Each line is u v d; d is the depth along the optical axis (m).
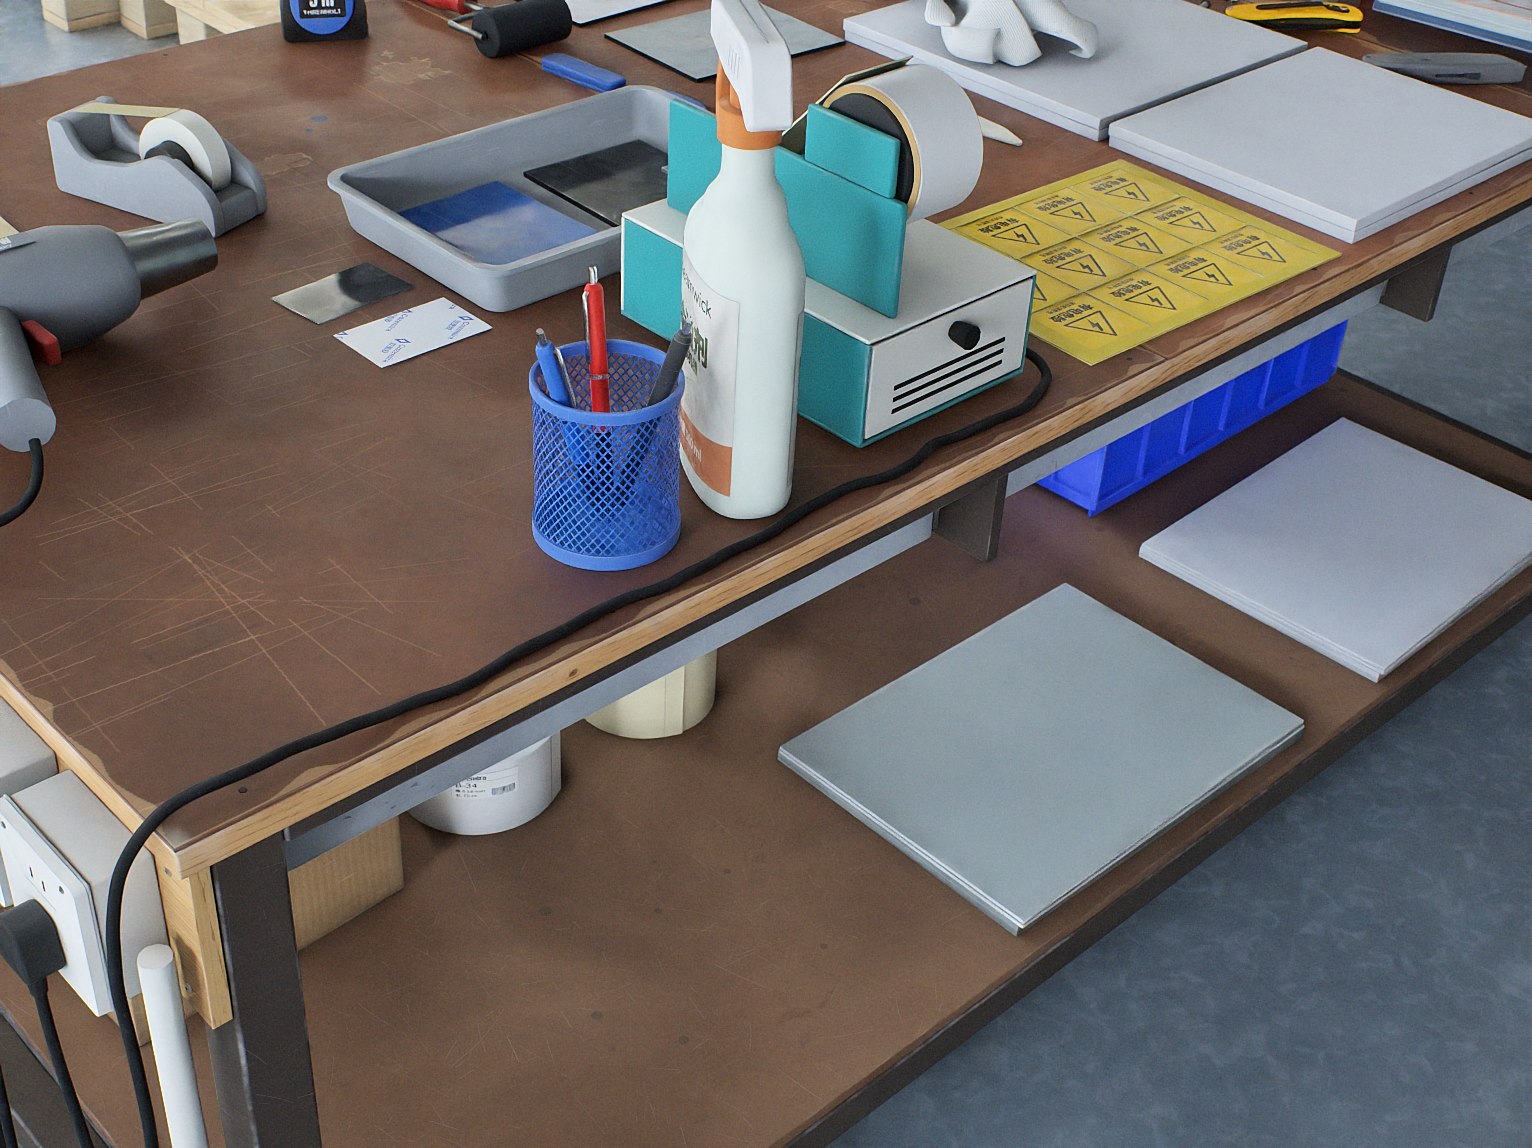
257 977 0.984
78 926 0.930
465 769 1.149
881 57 1.716
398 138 1.519
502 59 1.669
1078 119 1.584
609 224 1.398
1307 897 1.953
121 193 1.379
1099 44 1.712
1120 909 1.738
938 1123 1.699
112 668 0.964
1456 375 2.874
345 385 1.203
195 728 0.930
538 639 0.990
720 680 1.936
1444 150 1.549
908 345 1.143
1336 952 1.892
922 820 1.754
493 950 1.624
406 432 1.161
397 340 1.249
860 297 1.151
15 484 1.095
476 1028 1.554
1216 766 1.836
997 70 1.647
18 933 0.949
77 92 1.566
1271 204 1.481
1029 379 1.250
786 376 1.049
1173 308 1.341
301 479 1.113
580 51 1.693
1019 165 1.534
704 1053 1.544
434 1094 1.498
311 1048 1.529
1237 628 2.050
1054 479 2.232
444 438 1.157
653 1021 1.569
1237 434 2.382
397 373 1.218
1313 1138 1.705
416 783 1.124
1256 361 1.618
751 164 1.013
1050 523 2.199
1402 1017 1.826
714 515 1.103
